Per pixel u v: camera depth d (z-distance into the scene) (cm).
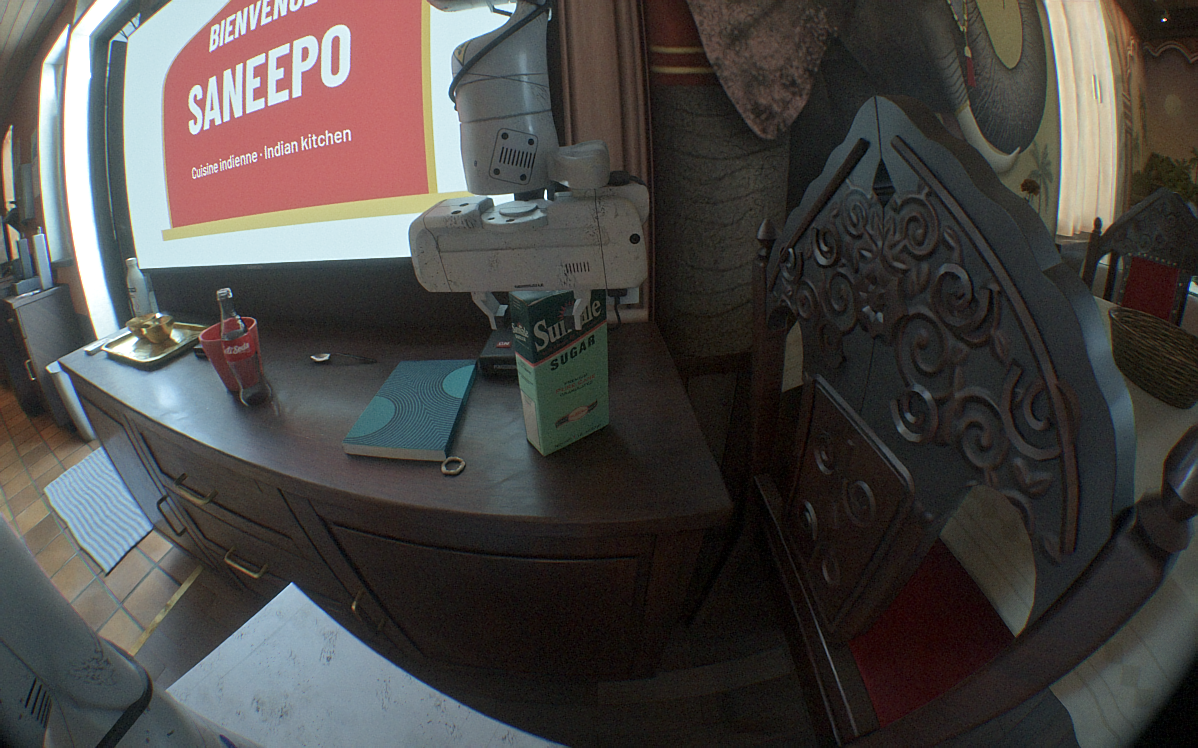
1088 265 33.5
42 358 58.1
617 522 26.5
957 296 11.6
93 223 87.3
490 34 21.4
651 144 61.8
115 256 100.5
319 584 37.6
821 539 22.6
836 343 23.1
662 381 47.7
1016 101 51.7
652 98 60.1
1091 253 32.6
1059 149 51.9
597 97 60.5
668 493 28.7
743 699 34.6
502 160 23.9
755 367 40.9
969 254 10.7
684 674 43.7
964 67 52.4
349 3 52.0
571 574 30.8
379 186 59.1
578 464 33.6
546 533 27.1
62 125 63.6
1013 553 10.4
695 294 67.1
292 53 54.1
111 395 31.2
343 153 58.1
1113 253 31.2
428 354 58.5
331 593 38.0
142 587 32.0
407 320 70.7
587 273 28.7
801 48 56.2
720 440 74.1
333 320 71.8
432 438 35.5
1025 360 7.3
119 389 33.5
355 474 30.6
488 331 67.5
